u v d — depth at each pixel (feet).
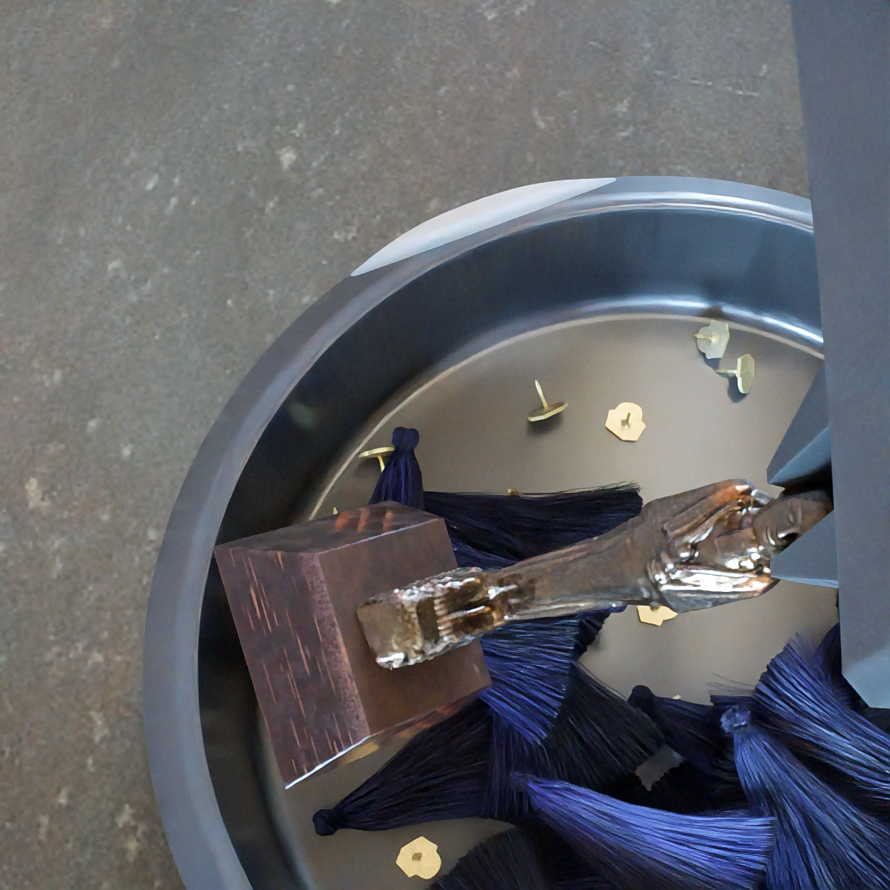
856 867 1.224
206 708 1.250
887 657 0.209
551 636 1.307
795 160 1.580
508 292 1.454
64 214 1.581
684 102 1.605
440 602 0.835
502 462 1.473
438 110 1.608
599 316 1.517
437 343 1.475
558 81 1.616
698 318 1.514
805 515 0.692
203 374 1.519
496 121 1.602
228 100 1.619
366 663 0.831
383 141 1.597
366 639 0.833
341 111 1.611
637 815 1.254
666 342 1.508
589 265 1.447
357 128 1.603
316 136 1.602
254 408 1.316
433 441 1.481
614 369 1.500
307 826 1.367
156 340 1.532
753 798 1.239
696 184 1.397
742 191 1.390
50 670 1.427
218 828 1.199
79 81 1.634
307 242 1.562
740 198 1.369
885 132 0.230
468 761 1.352
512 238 1.366
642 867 1.264
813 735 1.240
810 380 1.491
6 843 1.375
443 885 1.300
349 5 1.655
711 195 1.369
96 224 1.576
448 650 0.842
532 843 1.284
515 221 1.362
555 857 1.325
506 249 1.380
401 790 1.351
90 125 1.615
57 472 1.490
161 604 1.286
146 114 1.617
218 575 1.294
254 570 0.841
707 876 1.246
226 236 1.567
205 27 1.651
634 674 1.404
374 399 1.475
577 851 1.282
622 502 1.384
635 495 1.384
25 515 1.477
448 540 0.902
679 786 1.354
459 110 1.607
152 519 1.472
